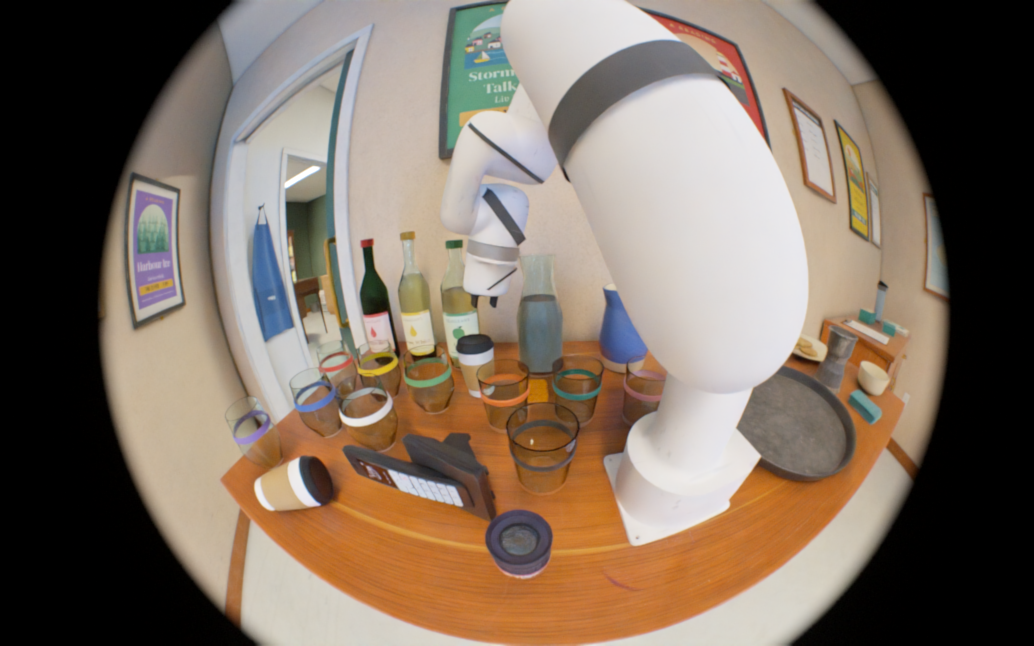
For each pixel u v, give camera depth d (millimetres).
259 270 944
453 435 230
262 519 98
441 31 387
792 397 261
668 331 70
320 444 262
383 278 642
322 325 3594
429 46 409
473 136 213
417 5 323
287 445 235
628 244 72
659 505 150
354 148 524
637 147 56
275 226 1052
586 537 168
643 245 67
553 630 74
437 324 672
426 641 223
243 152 553
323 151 1343
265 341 997
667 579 100
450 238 598
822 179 368
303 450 238
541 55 67
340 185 548
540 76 74
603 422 338
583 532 174
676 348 70
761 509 121
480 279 339
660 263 64
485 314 653
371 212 585
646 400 290
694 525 146
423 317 507
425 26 373
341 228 589
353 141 516
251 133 517
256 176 767
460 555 151
